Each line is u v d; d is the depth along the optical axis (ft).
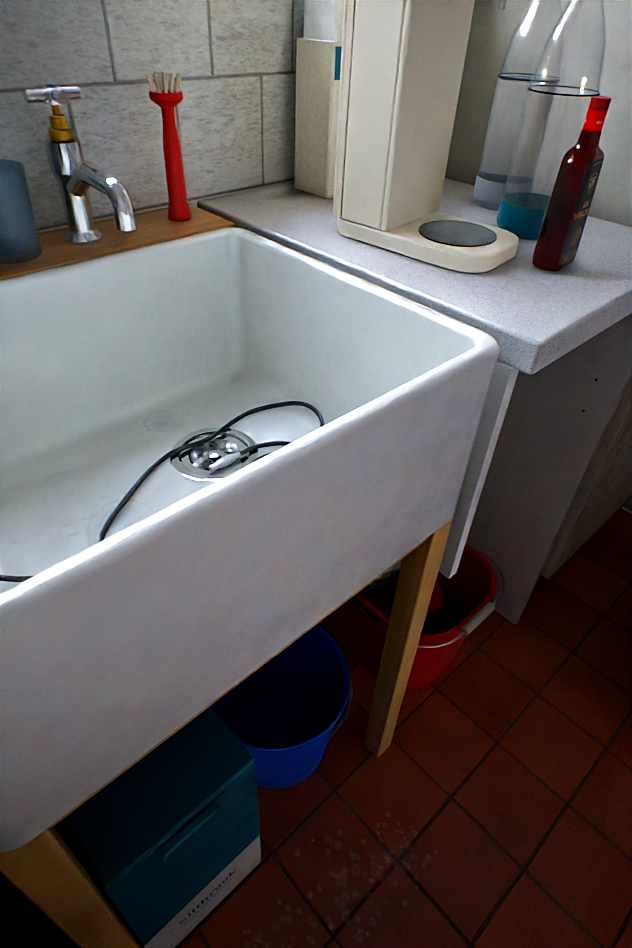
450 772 3.667
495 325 1.931
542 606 4.686
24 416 2.324
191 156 2.769
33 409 2.336
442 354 1.985
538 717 3.965
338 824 3.418
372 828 3.408
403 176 2.313
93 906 1.904
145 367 2.605
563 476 3.622
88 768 1.408
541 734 3.875
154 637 1.322
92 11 2.209
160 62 2.465
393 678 3.104
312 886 3.179
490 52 3.045
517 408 3.661
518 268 2.325
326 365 2.470
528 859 3.319
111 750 1.438
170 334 2.610
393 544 2.014
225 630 1.524
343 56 2.155
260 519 1.375
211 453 2.475
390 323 2.103
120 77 2.389
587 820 3.487
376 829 3.404
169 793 2.264
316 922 3.058
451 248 2.268
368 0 1.995
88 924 1.949
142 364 2.586
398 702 3.347
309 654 3.714
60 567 1.076
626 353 3.015
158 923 2.566
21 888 1.540
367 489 1.672
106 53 2.311
